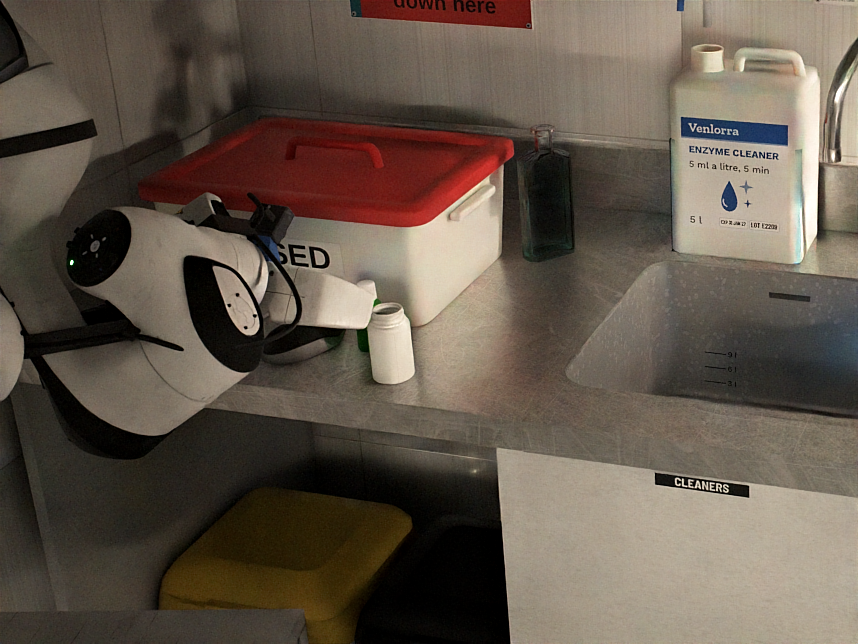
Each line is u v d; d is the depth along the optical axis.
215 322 1.157
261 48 2.168
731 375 1.962
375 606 1.924
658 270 1.920
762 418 1.524
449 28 2.080
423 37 2.095
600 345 1.736
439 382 1.594
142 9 1.940
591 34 2.030
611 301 1.799
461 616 1.901
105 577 1.913
